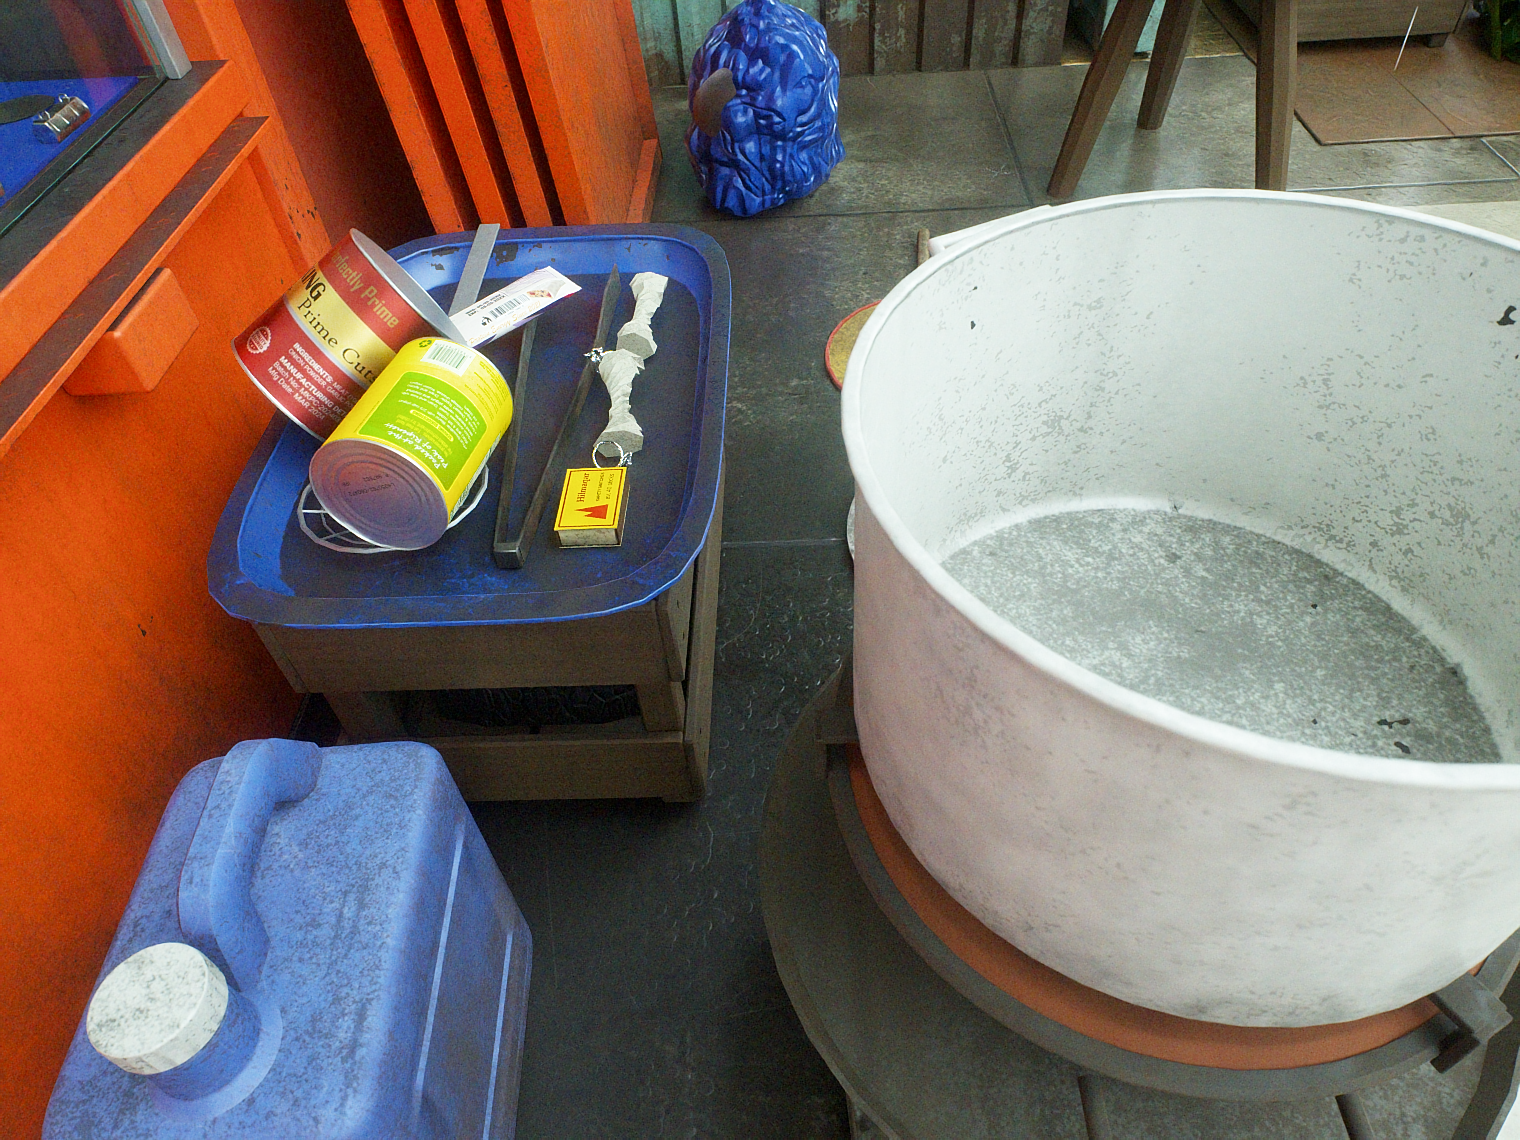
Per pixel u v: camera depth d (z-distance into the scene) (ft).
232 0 2.374
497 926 1.932
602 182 3.806
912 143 4.731
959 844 1.069
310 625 1.745
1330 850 0.788
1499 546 1.275
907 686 1.010
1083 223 1.266
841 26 5.147
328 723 2.612
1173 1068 1.109
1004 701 0.862
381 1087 1.339
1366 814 0.747
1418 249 1.203
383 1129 1.351
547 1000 2.093
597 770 2.239
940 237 1.313
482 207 2.937
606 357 2.268
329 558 1.969
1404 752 1.278
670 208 4.428
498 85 2.833
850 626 2.737
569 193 3.211
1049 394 1.453
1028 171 4.474
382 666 1.979
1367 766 0.696
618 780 2.267
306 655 1.956
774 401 3.440
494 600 1.759
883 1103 1.403
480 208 2.939
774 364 3.587
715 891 2.236
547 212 3.101
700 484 1.937
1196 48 5.298
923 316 1.204
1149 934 0.957
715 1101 1.943
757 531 3.010
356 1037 1.350
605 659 1.956
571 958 2.150
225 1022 1.268
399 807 1.588
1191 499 1.585
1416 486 1.355
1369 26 4.987
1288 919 0.874
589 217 3.567
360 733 2.196
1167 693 1.359
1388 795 0.727
